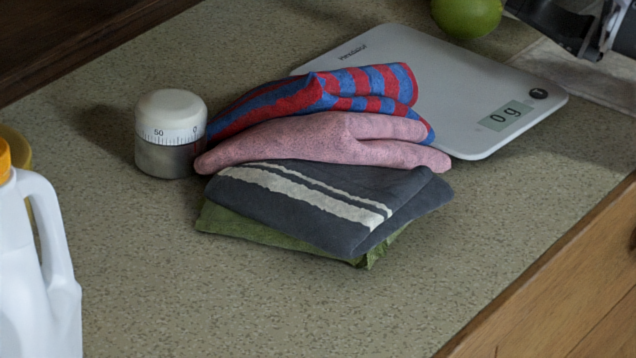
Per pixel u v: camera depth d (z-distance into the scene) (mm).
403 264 1365
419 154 1416
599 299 1610
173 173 1450
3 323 967
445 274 1356
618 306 1669
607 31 1460
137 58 1640
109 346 1253
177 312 1294
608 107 1607
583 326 1597
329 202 1349
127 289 1316
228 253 1365
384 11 1757
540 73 1652
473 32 1686
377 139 1417
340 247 1318
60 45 1442
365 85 1442
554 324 1526
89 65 1623
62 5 1505
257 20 1724
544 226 1424
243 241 1381
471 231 1412
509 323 1346
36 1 1509
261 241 1370
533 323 1478
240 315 1295
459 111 1548
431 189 1392
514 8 1521
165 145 1437
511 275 1360
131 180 1451
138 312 1291
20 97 1415
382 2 1775
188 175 1457
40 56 1423
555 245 1400
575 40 1517
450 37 1714
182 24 1707
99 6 1507
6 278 962
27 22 1473
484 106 1558
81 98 1568
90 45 1470
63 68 1449
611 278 1619
